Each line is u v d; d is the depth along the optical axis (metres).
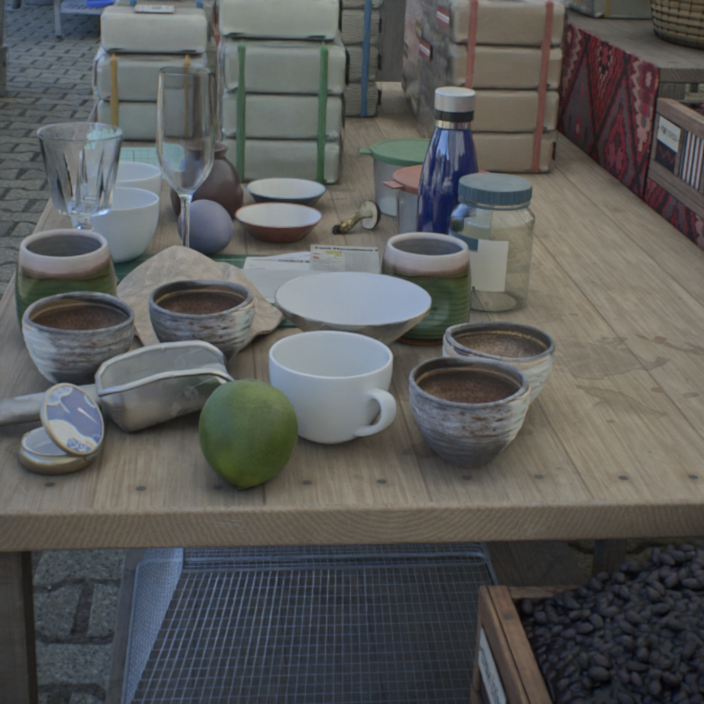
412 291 1.114
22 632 0.904
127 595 1.731
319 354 1.001
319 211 1.576
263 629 1.670
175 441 0.948
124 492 0.870
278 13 1.668
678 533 0.903
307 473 0.909
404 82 2.306
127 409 0.941
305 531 0.868
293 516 0.863
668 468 0.942
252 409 0.856
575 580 1.818
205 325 1.032
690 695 0.717
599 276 1.376
